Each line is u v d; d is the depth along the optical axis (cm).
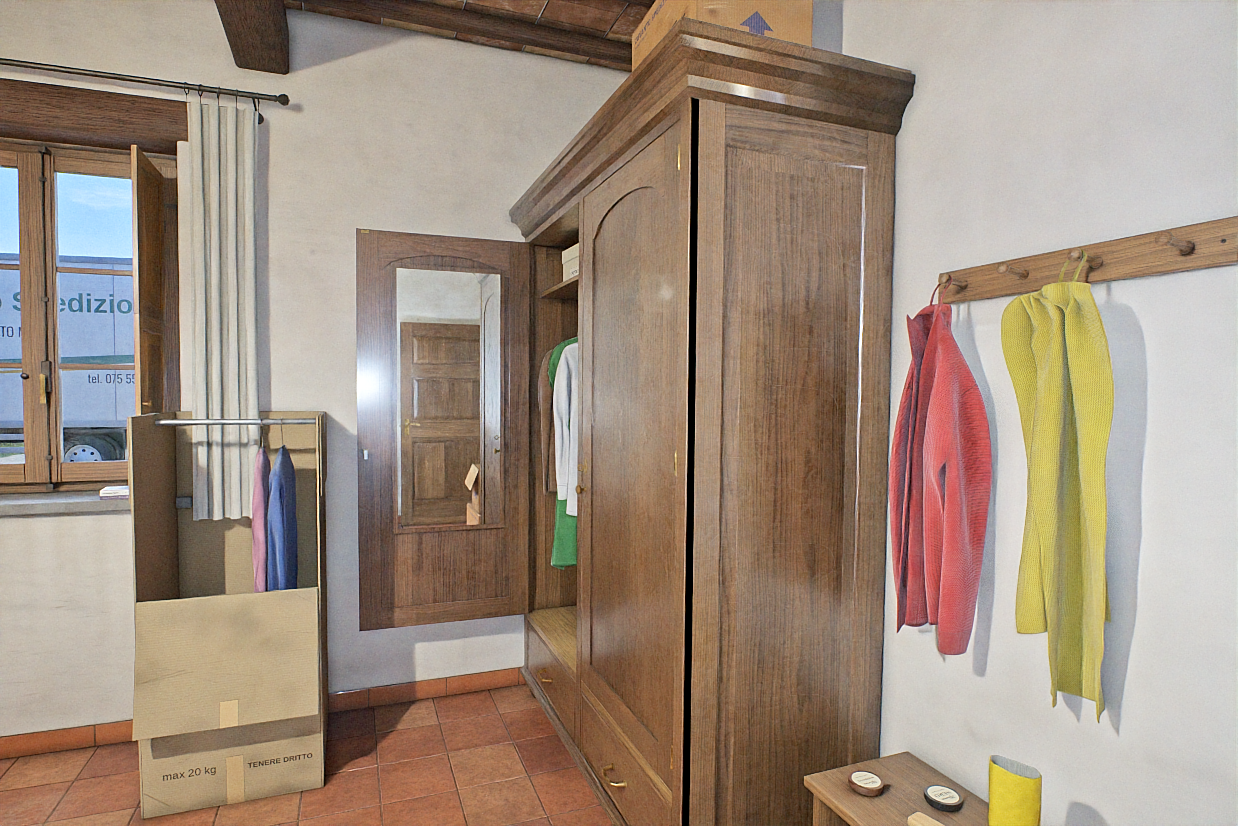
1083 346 120.7
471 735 269.1
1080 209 131.3
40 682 249.3
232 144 254.7
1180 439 115.6
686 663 159.7
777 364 165.3
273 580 229.0
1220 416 110.1
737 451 162.4
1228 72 108.3
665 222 166.6
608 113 187.4
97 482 275.2
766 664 168.0
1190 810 114.2
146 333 252.1
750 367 162.6
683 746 160.4
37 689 249.0
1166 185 117.1
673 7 188.0
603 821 215.5
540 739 266.4
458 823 213.7
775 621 168.4
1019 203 143.5
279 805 221.7
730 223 159.4
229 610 217.7
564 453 273.2
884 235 175.2
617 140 191.1
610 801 205.0
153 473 230.2
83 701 254.4
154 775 213.6
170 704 207.9
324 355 279.9
